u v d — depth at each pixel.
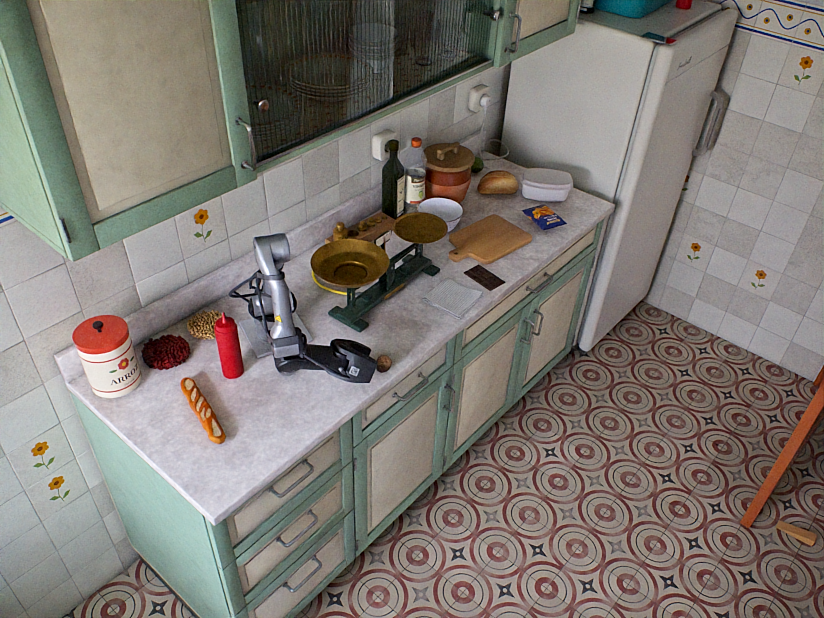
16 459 1.841
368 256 2.000
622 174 2.628
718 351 3.336
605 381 3.155
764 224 3.005
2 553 1.945
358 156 2.337
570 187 2.562
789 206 2.901
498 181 2.578
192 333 1.965
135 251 1.832
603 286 2.923
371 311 2.096
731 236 3.127
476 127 2.813
